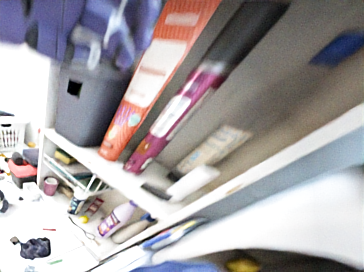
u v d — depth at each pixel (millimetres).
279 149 260
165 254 242
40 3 124
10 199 597
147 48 134
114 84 293
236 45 175
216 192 206
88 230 627
